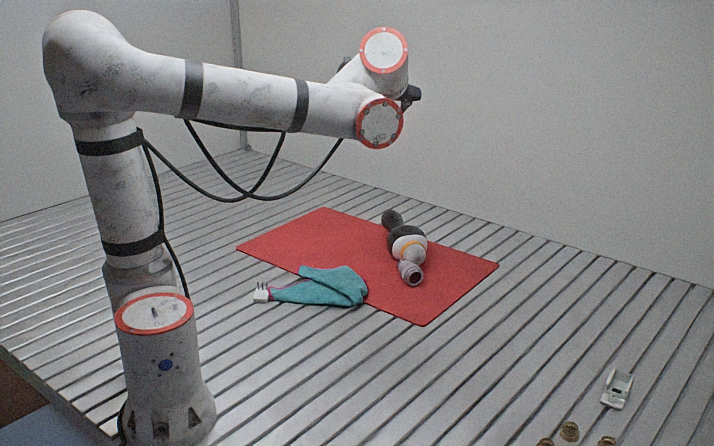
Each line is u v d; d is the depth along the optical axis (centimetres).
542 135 161.3
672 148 142.5
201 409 102.1
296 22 201.9
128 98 80.2
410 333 129.6
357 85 101.7
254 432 103.6
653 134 144.1
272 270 153.1
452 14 166.3
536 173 165.8
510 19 156.7
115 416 107.7
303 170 217.1
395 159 194.4
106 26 83.5
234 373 117.4
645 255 154.4
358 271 152.2
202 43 211.6
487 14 160.1
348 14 187.8
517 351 124.4
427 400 111.1
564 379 118.6
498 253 162.3
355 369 120.7
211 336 128.0
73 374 116.7
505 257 162.2
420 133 185.2
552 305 139.9
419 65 177.9
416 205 191.0
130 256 102.1
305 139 216.7
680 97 138.0
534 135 162.7
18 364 121.6
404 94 120.5
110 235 100.4
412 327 131.6
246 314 135.4
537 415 107.9
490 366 120.0
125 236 100.5
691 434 104.2
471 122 173.2
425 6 170.6
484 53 164.1
